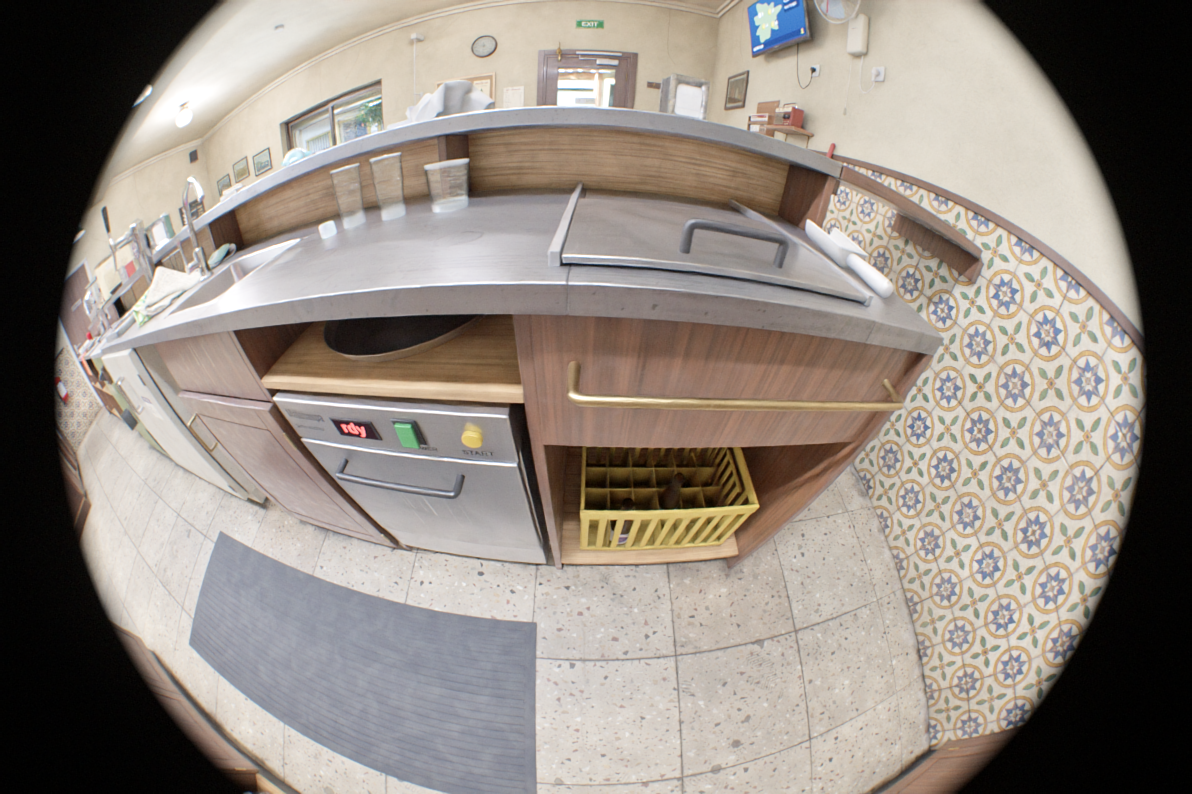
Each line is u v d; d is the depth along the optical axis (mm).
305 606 607
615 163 621
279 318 257
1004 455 437
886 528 915
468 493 514
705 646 703
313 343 426
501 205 499
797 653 647
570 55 2262
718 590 835
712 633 732
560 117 420
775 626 727
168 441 513
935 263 710
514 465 451
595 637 729
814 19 762
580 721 537
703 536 796
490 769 388
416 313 271
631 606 803
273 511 818
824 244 412
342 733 336
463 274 267
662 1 1709
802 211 576
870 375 347
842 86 870
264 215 565
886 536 903
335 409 377
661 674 646
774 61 1325
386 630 643
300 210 593
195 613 336
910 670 471
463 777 351
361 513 633
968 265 540
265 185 388
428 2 1360
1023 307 363
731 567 877
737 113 2085
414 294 257
